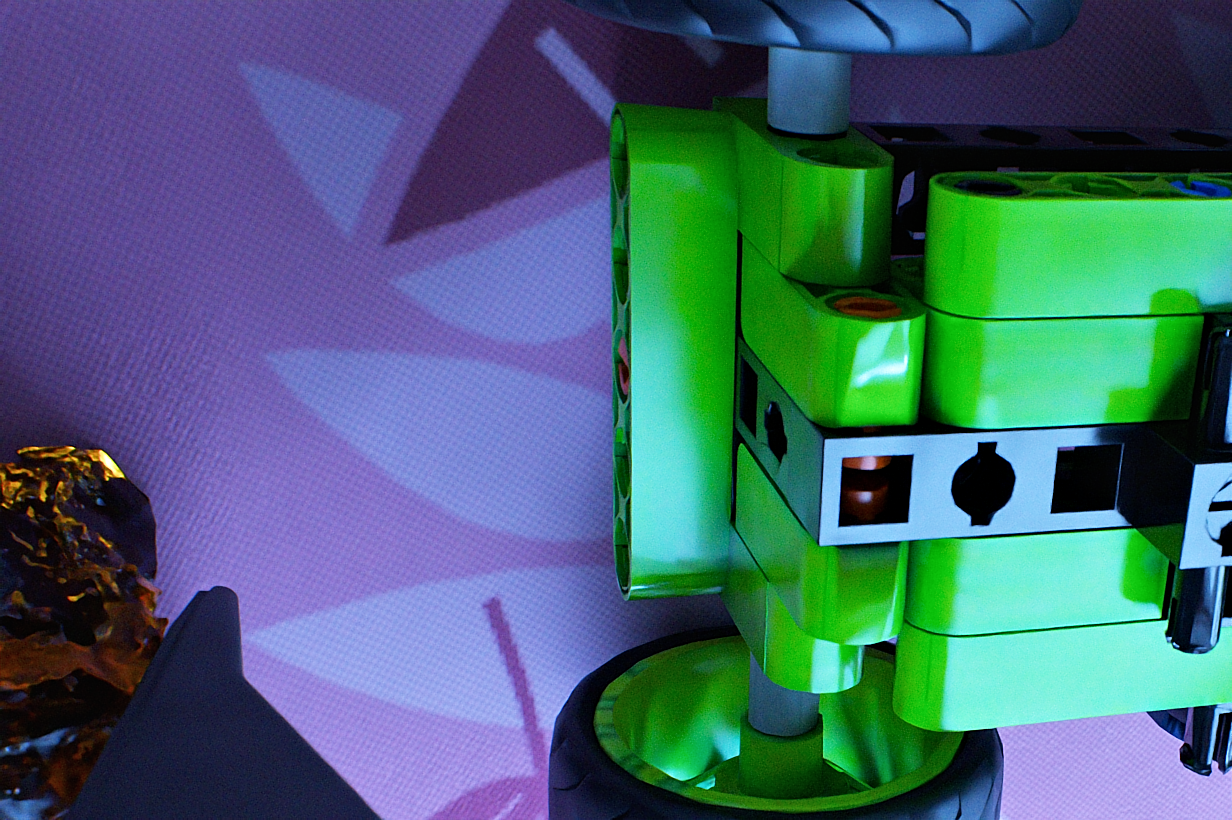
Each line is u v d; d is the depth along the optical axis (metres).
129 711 0.141
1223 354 0.157
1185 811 0.253
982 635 0.169
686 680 0.204
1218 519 0.163
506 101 0.182
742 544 0.184
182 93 0.172
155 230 0.176
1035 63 0.199
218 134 0.174
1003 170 0.203
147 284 0.178
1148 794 0.249
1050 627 0.171
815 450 0.157
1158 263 0.159
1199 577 0.166
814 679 0.177
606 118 0.186
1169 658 0.178
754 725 0.192
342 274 0.183
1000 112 0.200
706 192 0.173
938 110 0.197
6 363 0.177
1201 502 0.159
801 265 0.160
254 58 0.173
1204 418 0.160
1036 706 0.175
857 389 0.154
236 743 0.135
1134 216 0.156
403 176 0.181
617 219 0.177
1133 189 0.159
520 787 0.215
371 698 0.204
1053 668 0.173
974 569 0.166
